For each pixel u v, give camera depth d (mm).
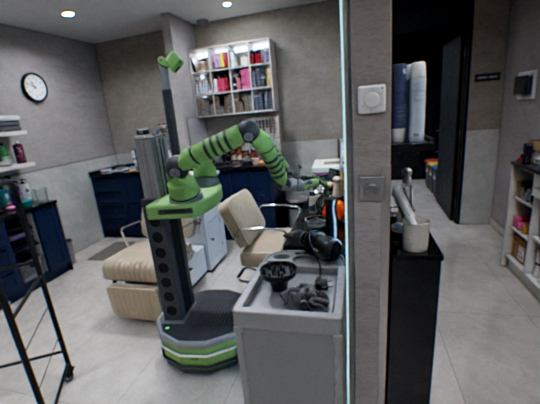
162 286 2006
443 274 2849
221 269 3362
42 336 2499
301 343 987
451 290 2599
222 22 3973
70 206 4099
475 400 1628
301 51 3840
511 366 1808
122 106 4649
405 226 1207
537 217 2374
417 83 1060
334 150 4059
